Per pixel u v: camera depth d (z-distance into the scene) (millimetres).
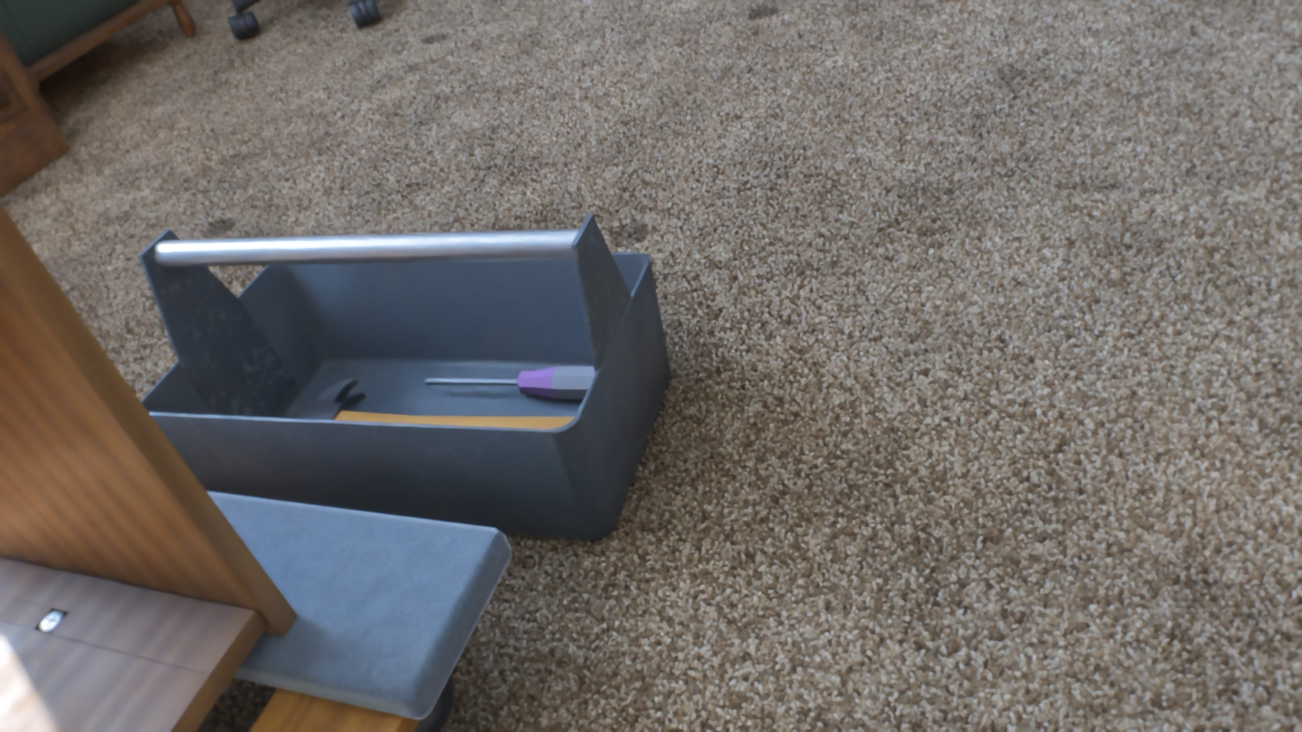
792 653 644
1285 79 1062
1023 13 1344
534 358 930
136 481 485
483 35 1726
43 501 541
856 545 700
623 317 750
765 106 1275
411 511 784
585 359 913
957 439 762
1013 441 743
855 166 1112
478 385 928
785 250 1010
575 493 709
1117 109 1086
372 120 1528
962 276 915
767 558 706
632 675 656
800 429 802
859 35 1386
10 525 582
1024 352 819
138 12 1994
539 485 713
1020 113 1121
